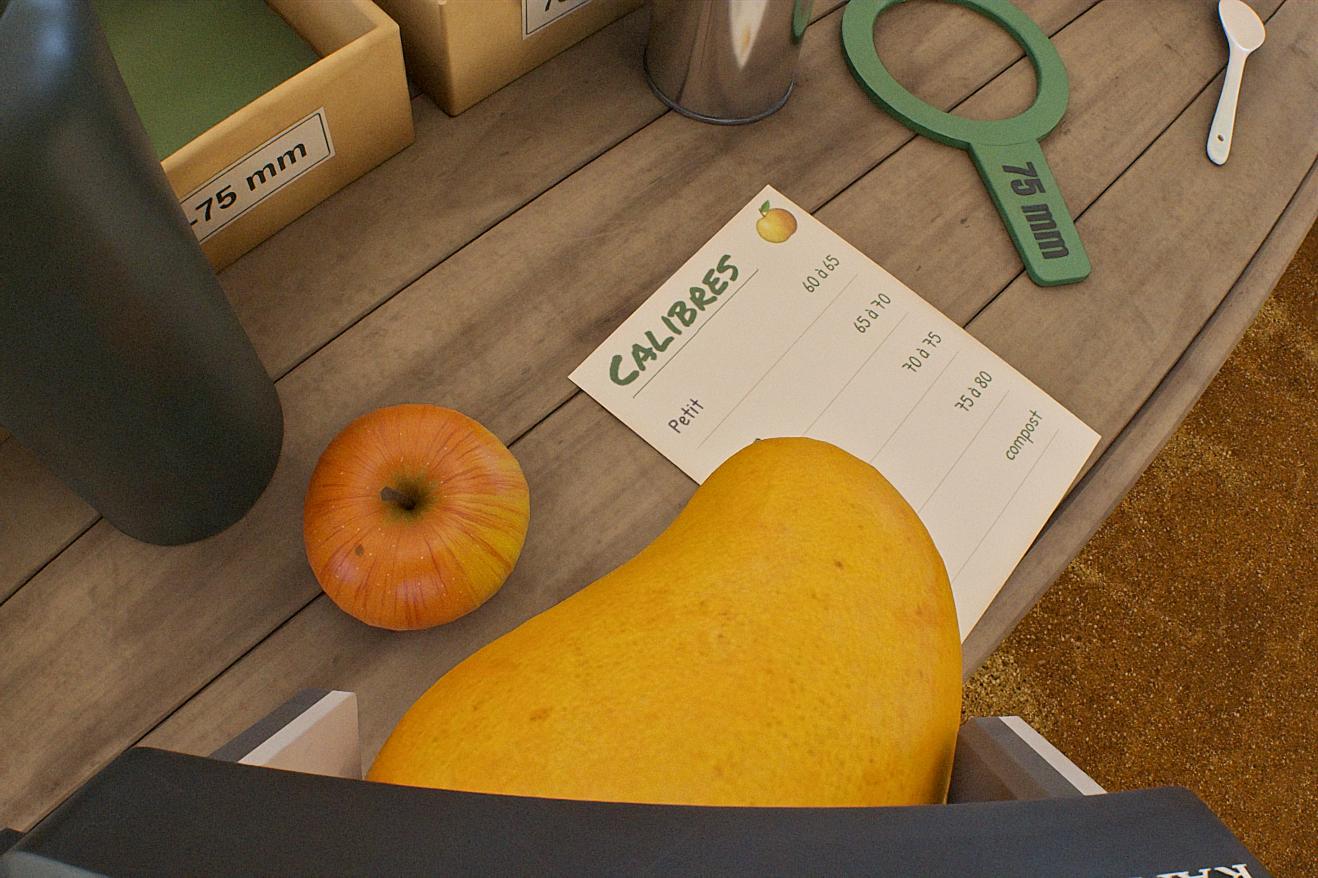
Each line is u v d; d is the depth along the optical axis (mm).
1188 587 1127
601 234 358
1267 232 391
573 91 383
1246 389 1248
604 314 345
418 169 364
